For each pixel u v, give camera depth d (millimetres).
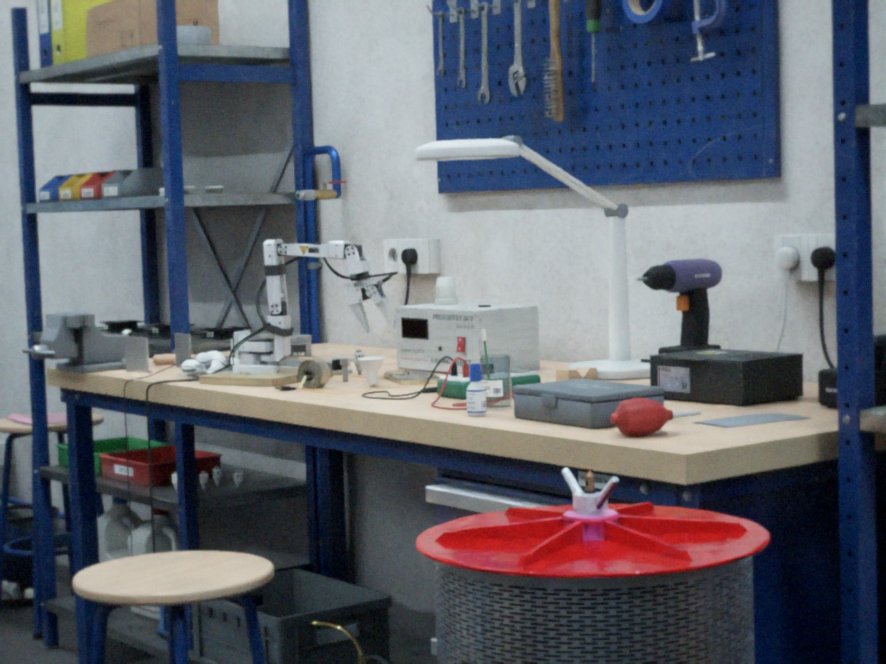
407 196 3871
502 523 1930
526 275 3545
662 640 1684
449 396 2851
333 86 4087
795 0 2905
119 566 2820
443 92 3700
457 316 3235
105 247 5171
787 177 2947
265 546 4509
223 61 4450
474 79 3608
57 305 5491
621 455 2230
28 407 5744
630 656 1678
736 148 3013
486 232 3644
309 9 4149
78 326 3556
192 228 4713
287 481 4285
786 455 2248
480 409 2586
